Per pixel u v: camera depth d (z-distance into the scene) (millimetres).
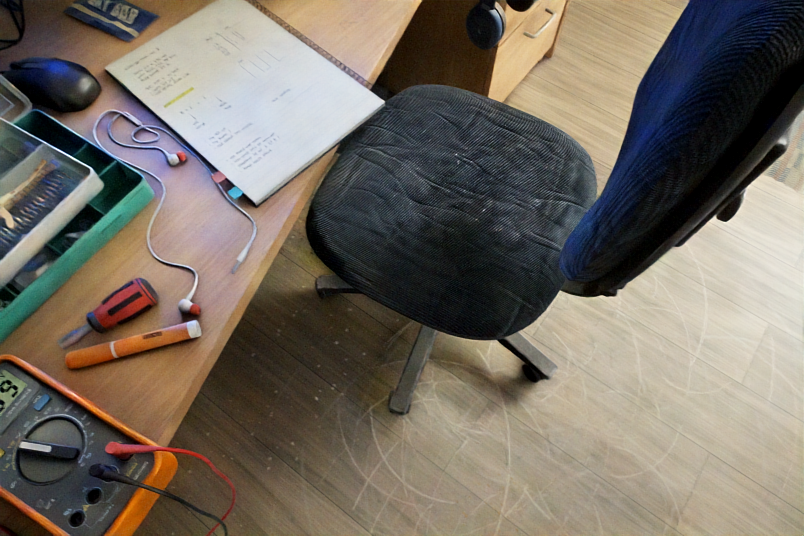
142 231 606
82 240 565
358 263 875
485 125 1008
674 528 1150
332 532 1140
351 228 899
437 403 1263
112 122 675
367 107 679
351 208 919
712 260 1442
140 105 689
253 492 1173
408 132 1002
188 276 582
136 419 514
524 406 1263
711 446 1227
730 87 375
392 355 1314
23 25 673
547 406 1263
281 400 1263
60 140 659
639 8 1886
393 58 1573
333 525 1146
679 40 670
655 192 449
